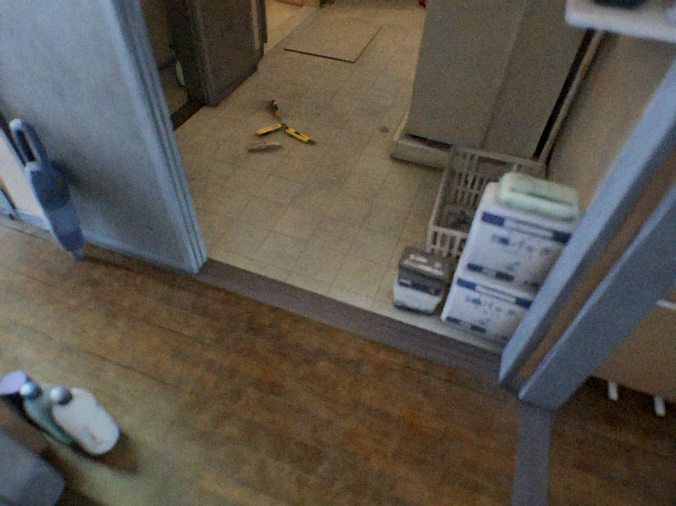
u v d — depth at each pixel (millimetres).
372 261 1587
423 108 1858
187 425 1173
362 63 2654
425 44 1680
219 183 1850
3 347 1307
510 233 1073
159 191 1265
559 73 1583
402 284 1381
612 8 772
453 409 1228
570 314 1004
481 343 1374
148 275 1508
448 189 1769
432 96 1809
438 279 1292
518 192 1017
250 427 1175
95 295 1444
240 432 1165
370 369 1301
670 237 759
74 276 1494
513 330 1302
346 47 2771
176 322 1386
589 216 905
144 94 1047
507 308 1251
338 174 1920
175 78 2446
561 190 1028
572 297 968
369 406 1225
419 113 1880
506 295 1218
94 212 1473
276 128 2125
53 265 1523
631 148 783
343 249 1622
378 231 1692
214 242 1622
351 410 1216
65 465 1096
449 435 1180
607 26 747
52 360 1284
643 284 844
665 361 1119
